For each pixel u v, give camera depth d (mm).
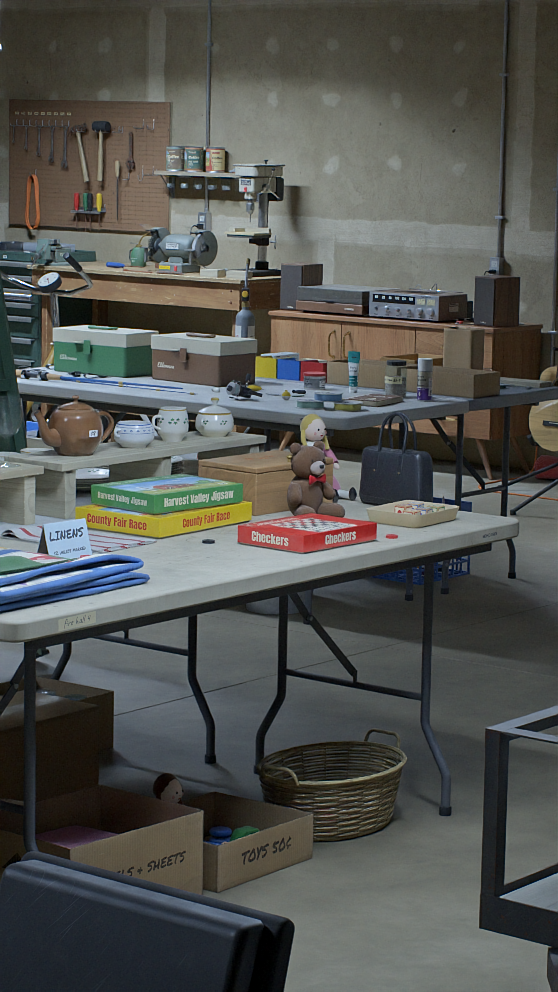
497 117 12602
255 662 8146
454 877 5881
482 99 12646
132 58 14044
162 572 5564
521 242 12591
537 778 6778
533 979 5194
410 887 5798
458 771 6835
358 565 5867
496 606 9157
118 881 2793
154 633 8569
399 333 12541
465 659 8251
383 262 13127
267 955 2653
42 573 5286
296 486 6256
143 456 6456
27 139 14570
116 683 7809
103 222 14273
